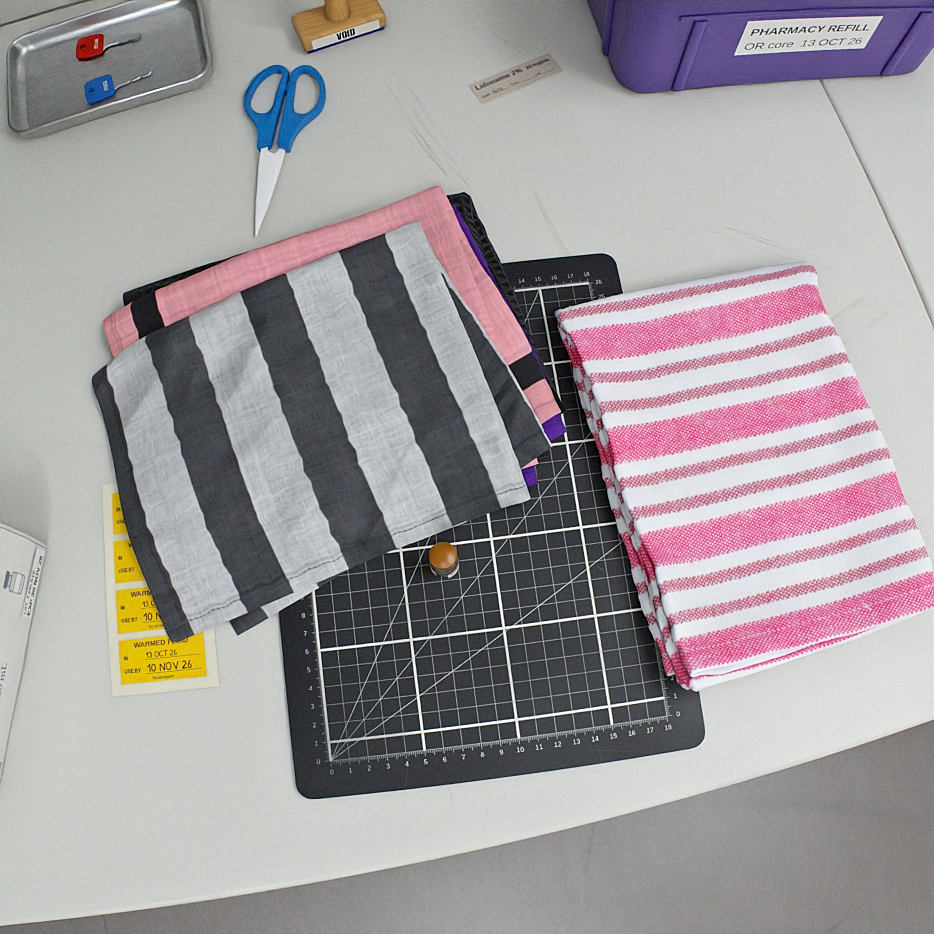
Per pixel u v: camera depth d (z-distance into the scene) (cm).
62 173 55.7
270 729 45.7
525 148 55.6
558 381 50.7
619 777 44.9
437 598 47.3
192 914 124.5
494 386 48.0
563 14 59.0
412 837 44.1
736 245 53.6
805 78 56.7
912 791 128.4
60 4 59.8
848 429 48.5
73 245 54.0
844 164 55.4
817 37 52.0
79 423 50.6
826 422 48.9
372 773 44.7
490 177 55.0
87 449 50.1
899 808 127.7
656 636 46.1
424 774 44.7
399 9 59.2
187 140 56.2
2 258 53.9
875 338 51.8
